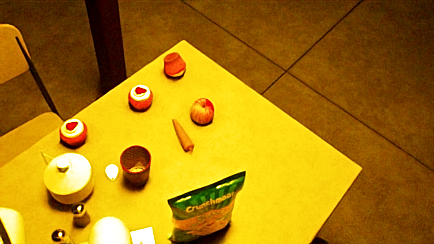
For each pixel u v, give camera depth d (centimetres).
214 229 93.1
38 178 104.0
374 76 245.9
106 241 67.9
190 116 121.4
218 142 117.0
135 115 119.2
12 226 56.6
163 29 248.9
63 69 220.8
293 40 256.8
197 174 110.0
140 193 104.8
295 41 256.4
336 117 223.0
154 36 244.3
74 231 97.0
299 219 105.7
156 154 112.2
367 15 281.3
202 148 115.1
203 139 117.0
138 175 98.7
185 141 112.5
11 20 238.5
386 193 197.9
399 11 288.7
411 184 202.7
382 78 245.6
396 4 293.3
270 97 226.1
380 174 204.1
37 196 101.1
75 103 208.3
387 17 282.7
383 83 243.2
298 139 120.9
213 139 117.4
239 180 83.8
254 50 247.2
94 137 113.2
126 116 118.7
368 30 271.6
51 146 109.9
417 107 234.7
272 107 127.1
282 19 267.9
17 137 142.2
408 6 293.7
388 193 198.1
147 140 114.6
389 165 208.1
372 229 185.7
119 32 169.3
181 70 125.8
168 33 247.3
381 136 218.8
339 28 269.3
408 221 190.2
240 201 106.8
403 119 227.9
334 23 271.8
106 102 120.8
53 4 250.8
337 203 109.9
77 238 96.2
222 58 239.9
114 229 69.5
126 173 99.0
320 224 105.5
